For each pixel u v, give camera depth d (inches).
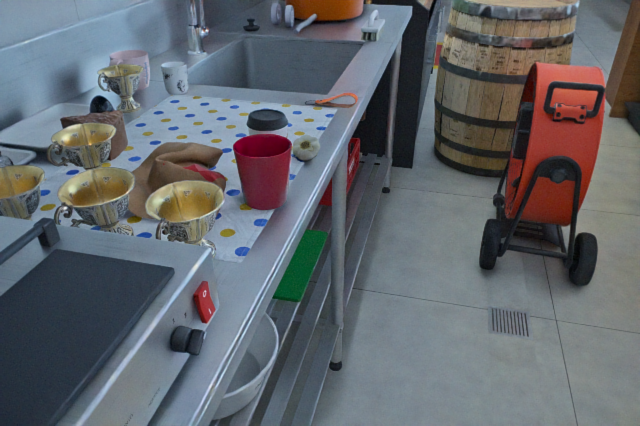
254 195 29.39
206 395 19.05
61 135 31.53
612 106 138.40
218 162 35.56
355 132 111.98
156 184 31.35
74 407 14.13
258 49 69.57
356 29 71.38
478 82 99.64
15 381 14.50
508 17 92.74
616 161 116.58
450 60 103.51
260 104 45.49
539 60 95.61
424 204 100.19
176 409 18.47
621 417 59.24
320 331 70.90
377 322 72.41
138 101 46.22
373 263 84.06
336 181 50.55
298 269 69.00
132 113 43.66
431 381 63.61
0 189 27.21
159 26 59.16
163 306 17.62
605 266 83.44
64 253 19.69
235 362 21.69
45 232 20.13
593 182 107.99
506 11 92.48
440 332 70.76
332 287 58.06
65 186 25.76
